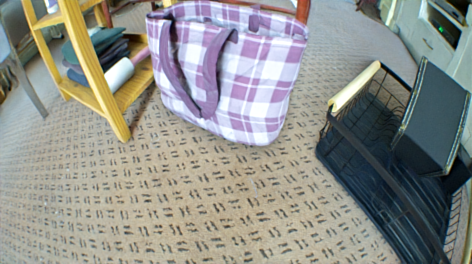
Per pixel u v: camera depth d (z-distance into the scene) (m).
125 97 0.439
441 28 0.434
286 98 0.342
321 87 0.558
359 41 0.801
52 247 0.274
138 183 0.387
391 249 0.252
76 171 0.403
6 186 0.348
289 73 0.290
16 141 0.477
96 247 0.295
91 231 0.314
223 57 0.311
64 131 0.493
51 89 0.671
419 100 0.210
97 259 0.280
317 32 0.824
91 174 0.399
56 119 0.533
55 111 0.563
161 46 0.306
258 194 0.366
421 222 0.178
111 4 1.478
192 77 0.357
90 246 0.294
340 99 0.337
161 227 0.330
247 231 0.323
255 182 0.382
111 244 0.302
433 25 0.506
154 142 0.454
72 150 0.445
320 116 0.483
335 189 0.356
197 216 0.344
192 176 0.396
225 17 0.397
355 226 0.301
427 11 0.547
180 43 0.333
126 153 0.436
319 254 0.283
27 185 0.364
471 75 0.228
